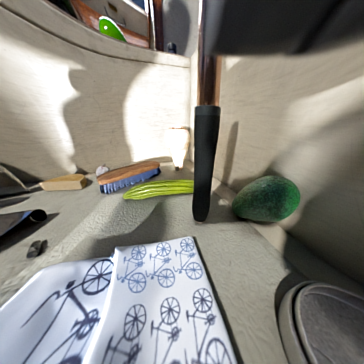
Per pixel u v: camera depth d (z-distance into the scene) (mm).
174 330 70
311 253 131
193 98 386
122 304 81
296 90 121
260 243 152
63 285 95
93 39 254
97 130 352
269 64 141
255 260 130
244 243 154
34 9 229
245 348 72
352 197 99
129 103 351
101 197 256
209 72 89
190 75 367
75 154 356
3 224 148
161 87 361
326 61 102
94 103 311
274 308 88
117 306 80
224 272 121
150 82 341
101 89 301
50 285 95
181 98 402
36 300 88
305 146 126
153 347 65
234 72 198
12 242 145
